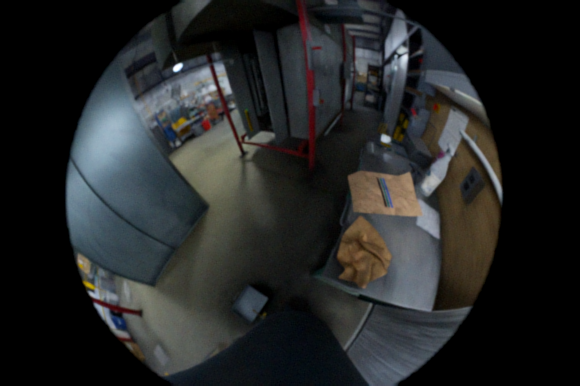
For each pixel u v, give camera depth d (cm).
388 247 30.8
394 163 51.6
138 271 73.5
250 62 110.5
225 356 14.2
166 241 115.9
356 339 51.9
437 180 28.5
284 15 30.4
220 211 160.4
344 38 91.7
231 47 74.0
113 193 45.8
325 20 42.3
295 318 50.1
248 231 138.4
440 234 25.3
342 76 160.7
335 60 110.5
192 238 139.4
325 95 127.0
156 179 90.3
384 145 62.1
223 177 202.5
